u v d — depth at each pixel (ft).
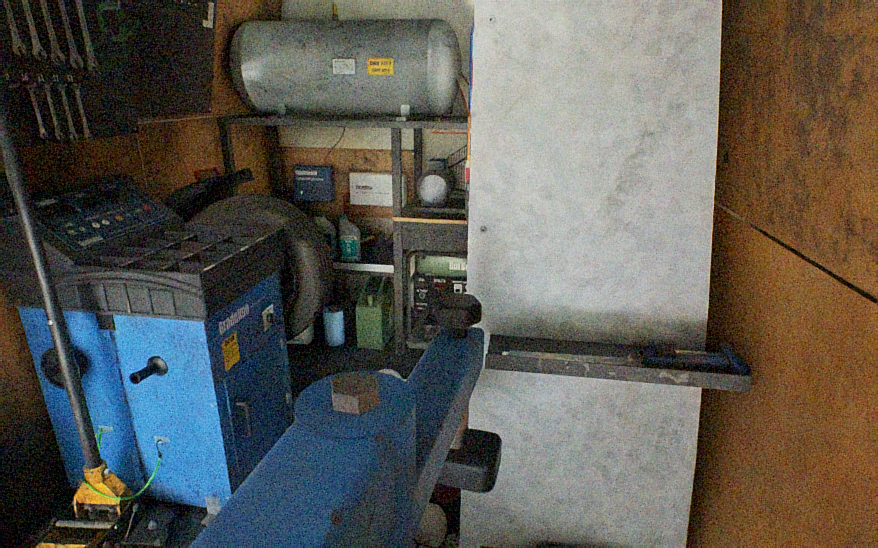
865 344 1.212
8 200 4.296
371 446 0.760
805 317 1.471
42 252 4.303
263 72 7.939
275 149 10.002
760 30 1.578
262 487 0.679
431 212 8.694
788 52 1.428
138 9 6.109
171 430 5.413
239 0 8.228
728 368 1.739
